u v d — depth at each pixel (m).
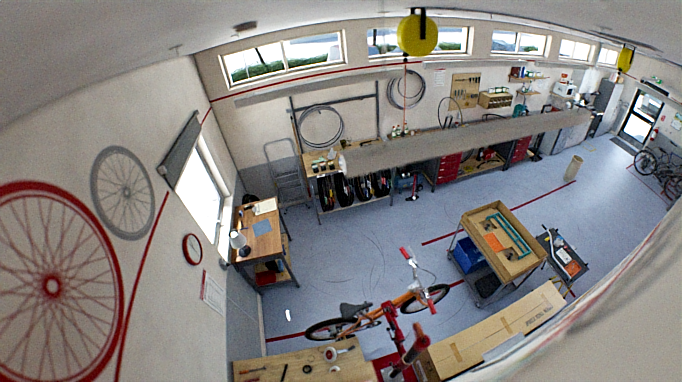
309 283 3.102
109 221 0.884
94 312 0.638
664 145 3.294
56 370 0.362
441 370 1.503
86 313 0.596
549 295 1.728
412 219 3.730
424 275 2.985
